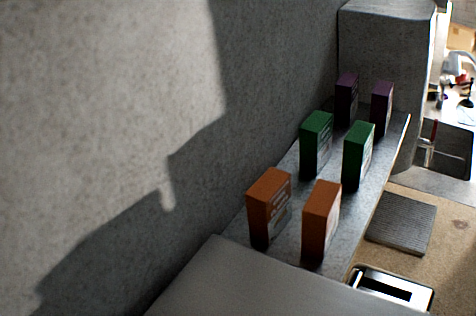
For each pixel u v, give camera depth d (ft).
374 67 2.918
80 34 1.017
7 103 0.875
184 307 1.422
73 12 0.968
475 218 4.190
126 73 1.226
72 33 0.991
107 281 1.405
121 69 1.202
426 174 4.978
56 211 1.118
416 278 3.723
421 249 3.912
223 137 1.868
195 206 1.818
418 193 4.719
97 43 1.083
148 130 1.401
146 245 1.568
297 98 2.540
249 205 1.853
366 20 2.704
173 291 1.486
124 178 1.358
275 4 1.949
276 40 2.068
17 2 0.800
